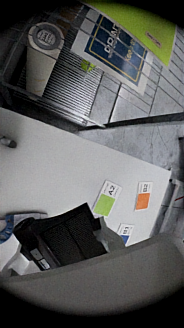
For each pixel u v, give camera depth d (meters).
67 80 1.013
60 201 0.328
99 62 0.415
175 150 1.908
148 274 0.077
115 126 0.714
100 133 1.354
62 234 0.140
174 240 0.090
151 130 1.644
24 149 0.278
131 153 1.561
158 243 0.093
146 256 0.088
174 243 0.087
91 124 1.299
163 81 1.628
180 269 0.071
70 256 0.145
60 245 0.141
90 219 0.147
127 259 0.090
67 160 0.320
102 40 0.407
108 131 1.390
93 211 0.370
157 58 0.330
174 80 1.716
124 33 0.436
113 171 0.382
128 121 0.629
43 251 0.134
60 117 1.052
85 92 1.086
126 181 0.408
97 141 1.353
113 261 0.092
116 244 0.110
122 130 1.462
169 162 1.884
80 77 1.153
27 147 0.280
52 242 0.138
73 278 0.088
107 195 0.382
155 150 1.724
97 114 1.311
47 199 0.313
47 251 0.137
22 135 0.272
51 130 0.295
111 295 0.073
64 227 0.140
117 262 0.090
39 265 0.134
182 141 1.956
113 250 0.107
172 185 1.999
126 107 1.441
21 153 0.276
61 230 0.140
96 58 0.409
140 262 0.086
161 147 1.766
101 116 1.332
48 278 0.092
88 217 0.147
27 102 0.920
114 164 0.380
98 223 0.138
